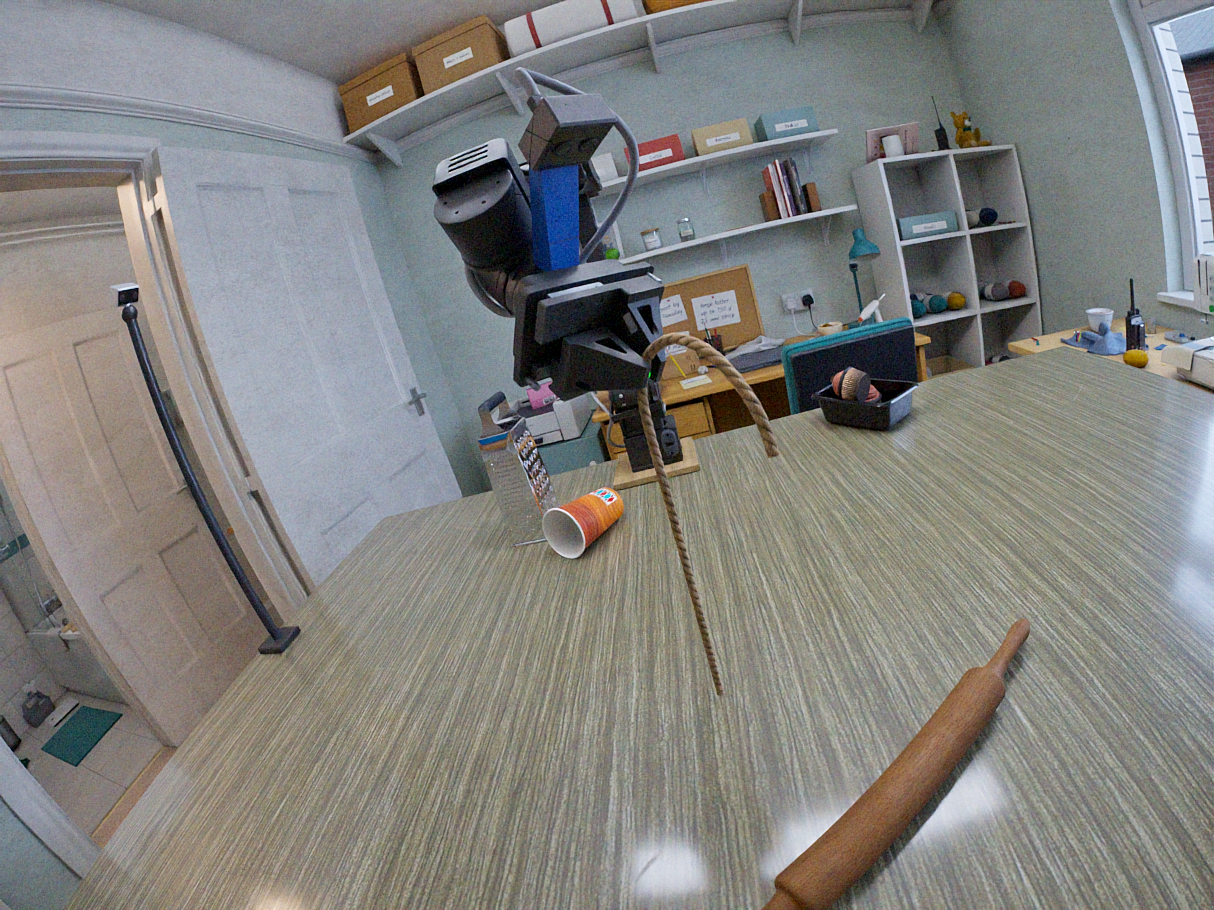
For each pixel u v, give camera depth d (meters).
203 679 1.865
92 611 1.402
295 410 1.338
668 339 0.278
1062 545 0.422
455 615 0.671
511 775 0.392
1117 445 0.528
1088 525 0.428
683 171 2.010
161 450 1.930
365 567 0.911
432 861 0.315
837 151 1.961
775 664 0.437
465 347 2.451
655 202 2.133
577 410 2.165
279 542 1.259
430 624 0.663
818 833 0.272
